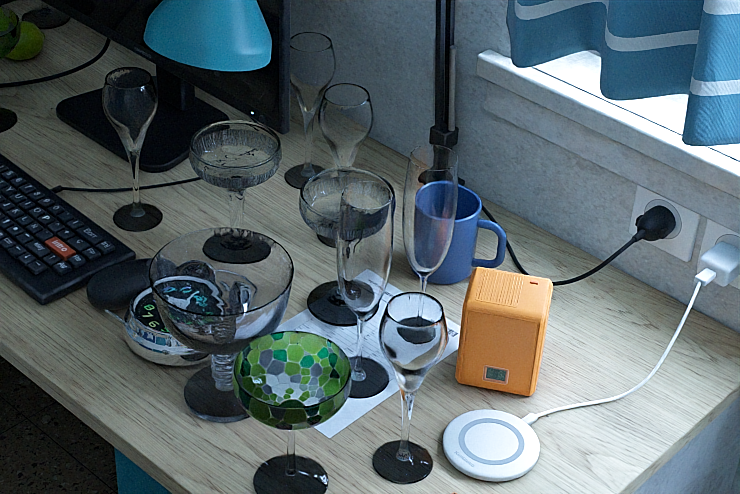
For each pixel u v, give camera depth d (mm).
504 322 1432
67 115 1897
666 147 1530
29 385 2558
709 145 1391
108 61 2049
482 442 1415
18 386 2554
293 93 1992
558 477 1394
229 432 1426
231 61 1327
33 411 2502
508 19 1570
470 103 1750
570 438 1440
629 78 1440
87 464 2401
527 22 1472
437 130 1761
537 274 1668
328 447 1415
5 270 1608
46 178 1791
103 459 2412
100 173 1806
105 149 1854
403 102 1837
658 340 1577
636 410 1480
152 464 1390
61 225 1668
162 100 1941
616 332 1585
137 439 1412
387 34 1804
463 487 1377
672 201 1573
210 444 1411
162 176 1807
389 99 1854
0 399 2524
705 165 1503
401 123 1857
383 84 1850
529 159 1718
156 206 1751
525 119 1678
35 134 1877
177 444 1409
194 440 1415
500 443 1415
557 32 1501
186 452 1400
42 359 1506
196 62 1320
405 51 1794
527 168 1727
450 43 1688
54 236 1661
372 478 1382
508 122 1717
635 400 1492
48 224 1674
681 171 1530
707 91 1350
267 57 1366
